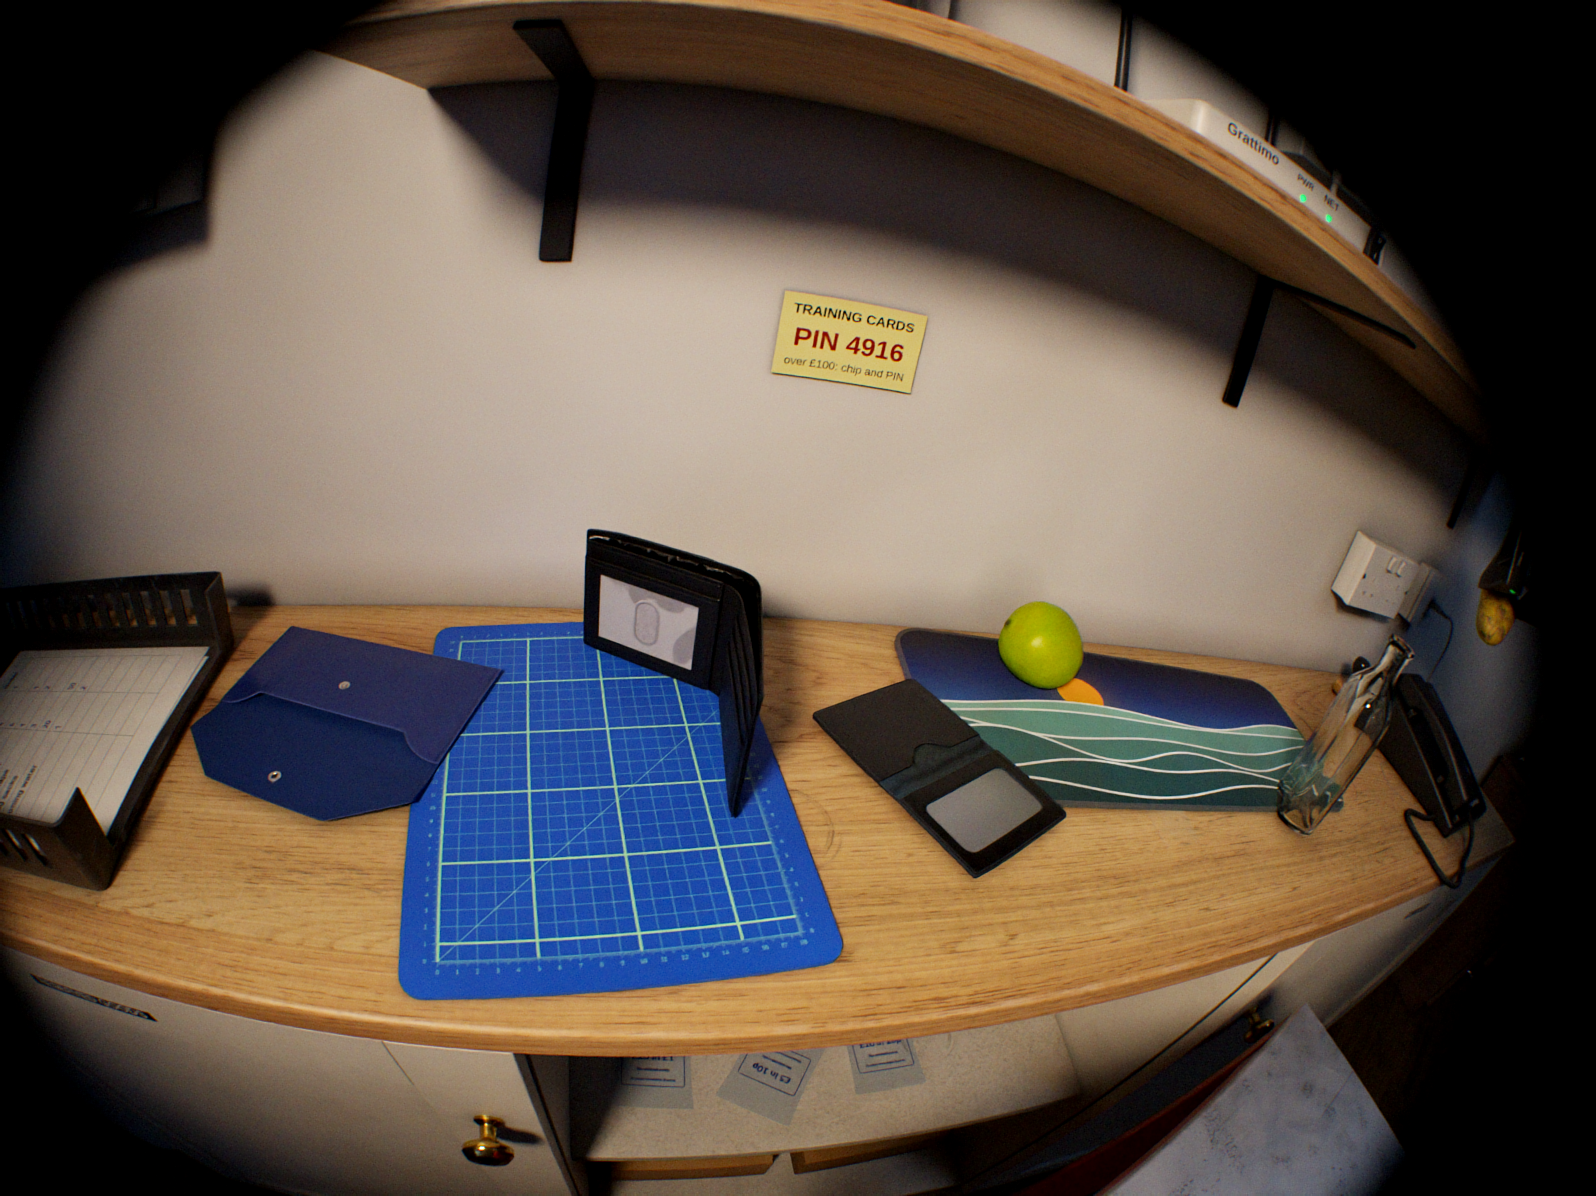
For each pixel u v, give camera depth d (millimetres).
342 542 483
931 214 379
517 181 336
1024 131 264
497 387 430
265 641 466
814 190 365
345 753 392
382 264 353
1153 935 377
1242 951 372
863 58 201
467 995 295
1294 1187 259
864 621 598
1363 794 526
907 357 448
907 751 466
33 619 391
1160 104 219
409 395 420
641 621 477
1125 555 580
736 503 514
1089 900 395
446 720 425
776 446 488
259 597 497
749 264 397
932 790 441
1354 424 489
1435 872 444
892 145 344
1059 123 223
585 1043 300
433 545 500
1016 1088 698
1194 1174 278
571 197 347
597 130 321
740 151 343
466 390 427
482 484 475
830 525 535
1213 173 198
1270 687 650
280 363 379
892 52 184
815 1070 701
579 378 435
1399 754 564
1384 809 513
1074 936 373
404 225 339
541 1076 403
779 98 318
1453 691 832
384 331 385
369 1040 296
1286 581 619
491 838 368
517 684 467
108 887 278
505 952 317
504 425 449
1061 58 289
